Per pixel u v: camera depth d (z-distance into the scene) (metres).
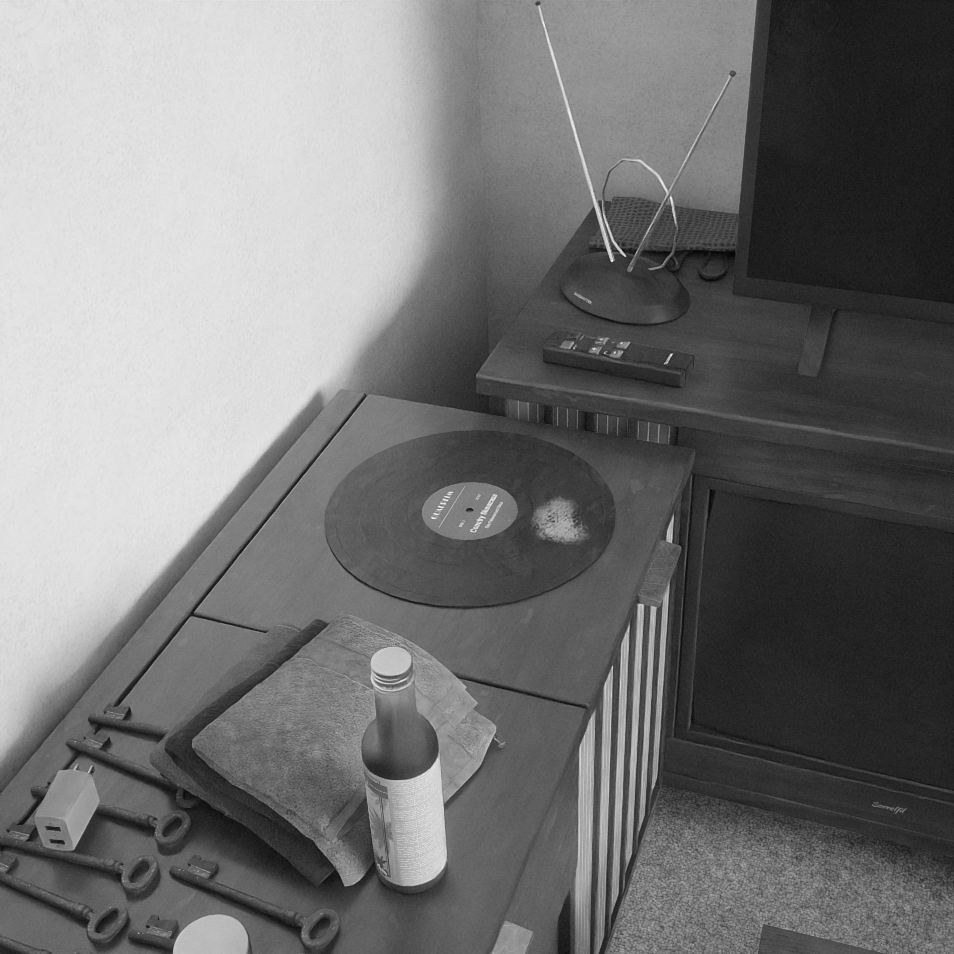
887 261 1.464
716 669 1.670
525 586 1.273
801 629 1.582
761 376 1.498
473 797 1.065
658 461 1.438
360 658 1.113
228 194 1.324
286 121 1.411
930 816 1.675
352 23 1.517
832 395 1.460
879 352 1.531
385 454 1.465
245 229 1.368
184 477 1.339
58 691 1.195
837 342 1.553
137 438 1.245
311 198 1.497
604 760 1.340
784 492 1.482
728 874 1.837
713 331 1.585
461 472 1.431
